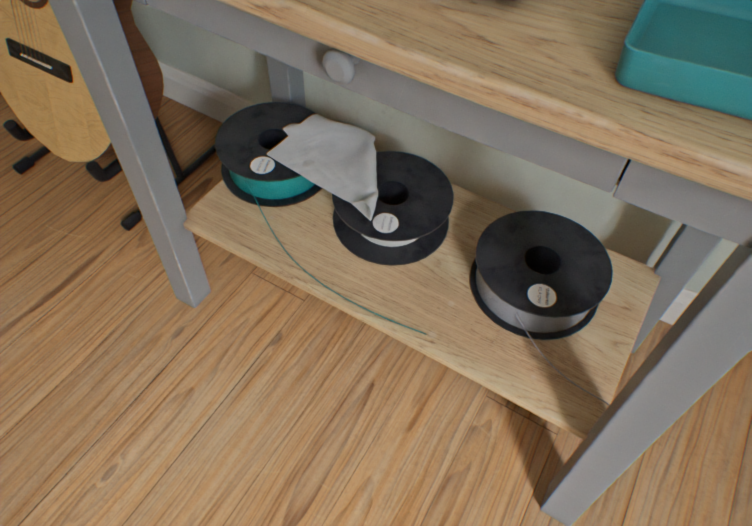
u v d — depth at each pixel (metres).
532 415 1.089
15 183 1.388
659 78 0.404
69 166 1.424
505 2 0.483
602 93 0.419
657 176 0.478
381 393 1.105
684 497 1.017
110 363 1.130
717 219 0.478
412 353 1.155
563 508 0.945
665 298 1.031
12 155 1.439
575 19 0.470
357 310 0.949
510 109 0.432
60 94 1.187
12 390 1.098
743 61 0.435
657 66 0.399
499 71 0.432
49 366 1.125
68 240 1.297
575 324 0.938
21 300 1.207
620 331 0.940
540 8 0.479
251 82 1.390
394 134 1.263
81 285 1.230
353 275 0.989
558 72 0.432
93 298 1.213
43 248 1.283
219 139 1.078
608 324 0.947
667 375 0.616
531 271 0.922
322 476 1.016
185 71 1.492
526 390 0.876
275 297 1.223
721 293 0.514
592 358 0.911
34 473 1.015
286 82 1.150
